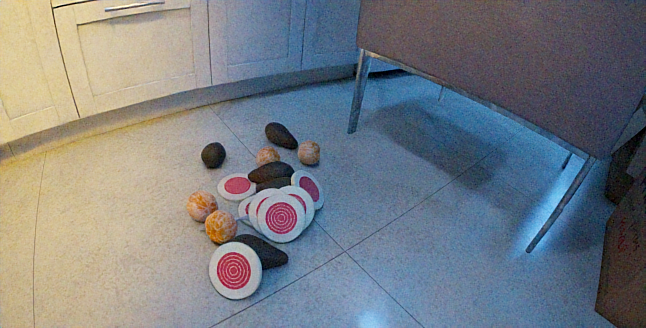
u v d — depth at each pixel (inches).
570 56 16.38
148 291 17.51
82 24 22.76
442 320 18.76
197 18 30.97
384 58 30.78
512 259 23.87
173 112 38.00
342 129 39.48
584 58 15.67
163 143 32.03
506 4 18.45
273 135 32.87
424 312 19.23
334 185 29.75
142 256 19.67
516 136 46.45
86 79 25.71
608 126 15.92
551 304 19.91
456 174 34.12
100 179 25.51
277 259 20.34
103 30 24.66
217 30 33.50
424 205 28.84
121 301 16.38
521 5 17.64
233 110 40.55
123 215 22.47
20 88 20.92
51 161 26.31
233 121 37.96
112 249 19.50
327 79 54.21
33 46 20.12
